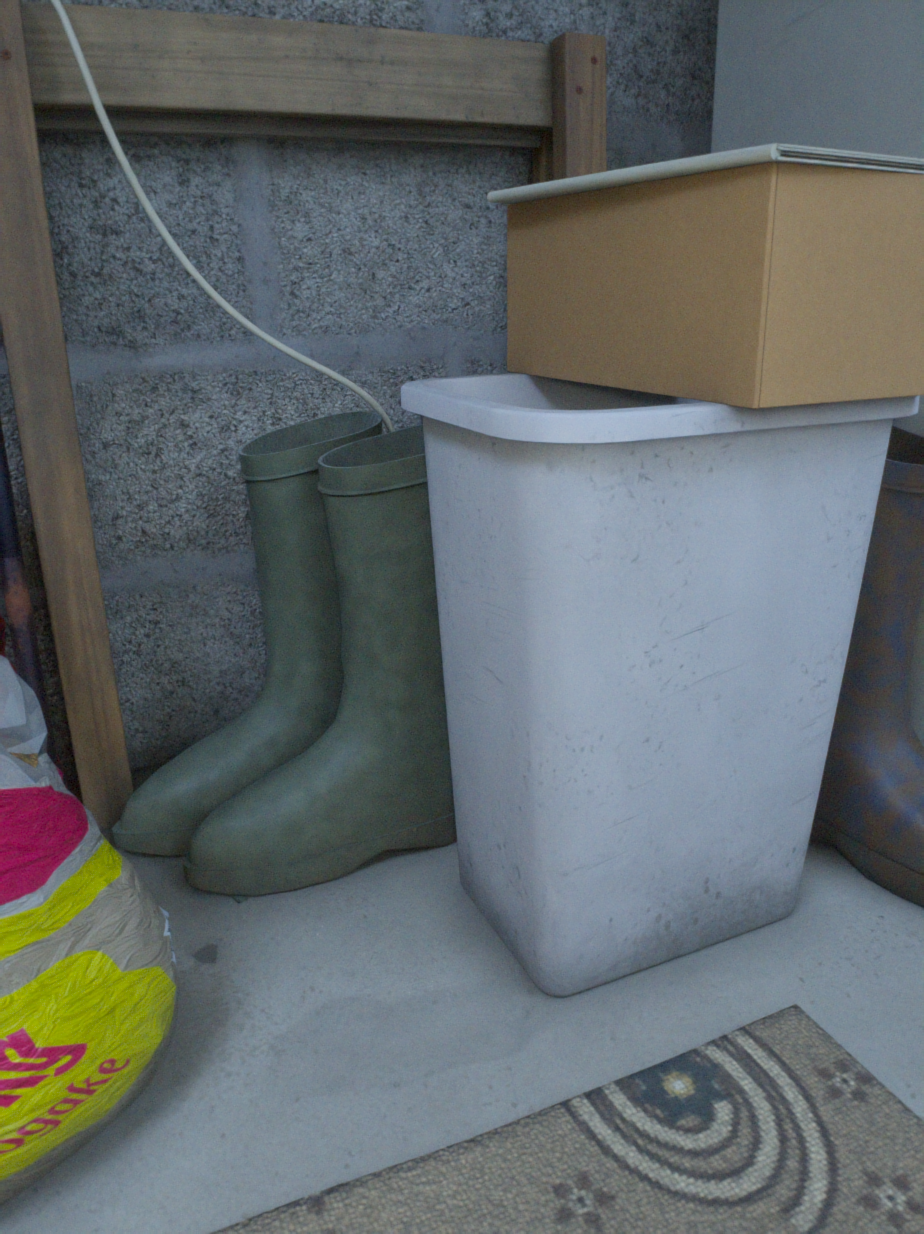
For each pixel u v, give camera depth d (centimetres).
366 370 101.8
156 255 89.5
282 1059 64.6
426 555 78.6
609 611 57.6
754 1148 56.2
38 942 52.6
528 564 57.1
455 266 102.2
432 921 78.9
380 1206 53.1
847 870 84.3
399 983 71.8
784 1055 63.2
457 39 89.8
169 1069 63.8
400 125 92.2
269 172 91.2
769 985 70.6
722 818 69.3
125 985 57.5
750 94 96.6
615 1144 56.8
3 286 76.8
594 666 58.7
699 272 54.1
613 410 52.2
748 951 74.4
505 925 73.9
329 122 89.4
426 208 98.9
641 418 51.7
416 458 74.8
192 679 104.4
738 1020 67.3
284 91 84.6
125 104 79.6
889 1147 55.9
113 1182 55.3
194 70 81.1
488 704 67.5
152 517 97.1
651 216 57.1
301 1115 60.1
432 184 98.3
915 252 54.0
